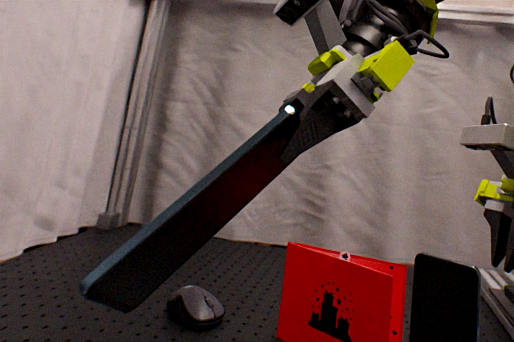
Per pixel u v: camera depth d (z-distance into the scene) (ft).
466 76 3.751
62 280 2.357
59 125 3.002
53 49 2.869
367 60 1.090
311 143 1.053
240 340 1.900
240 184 1.013
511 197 1.757
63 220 3.131
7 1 2.482
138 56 3.915
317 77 1.274
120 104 3.698
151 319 2.005
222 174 0.913
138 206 3.767
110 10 3.472
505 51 3.747
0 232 2.606
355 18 1.401
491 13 3.660
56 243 2.943
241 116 3.796
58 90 2.910
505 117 3.628
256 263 3.007
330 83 1.050
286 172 3.696
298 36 3.966
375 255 3.448
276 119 0.996
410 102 3.726
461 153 3.587
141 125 3.730
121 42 3.685
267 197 3.655
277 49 3.955
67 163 3.053
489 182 1.953
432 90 3.712
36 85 2.772
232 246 3.357
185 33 4.043
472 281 1.477
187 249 0.995
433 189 3.523
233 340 1.910
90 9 3.226
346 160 3.634
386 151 3.607
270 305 2.315
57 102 2.905
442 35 3.815
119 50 3.669
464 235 3.448
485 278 2.790
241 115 3.798
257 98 3.834
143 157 3.856
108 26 3.456
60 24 2.914
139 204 3.771
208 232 1.030
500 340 2.207
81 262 2.634
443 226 3.438
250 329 2.013
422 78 3.766
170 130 3.839
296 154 1.045
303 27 3.978
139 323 1.959
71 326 1.910
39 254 2.720
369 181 3.602
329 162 3.620
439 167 3.553
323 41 1.243
